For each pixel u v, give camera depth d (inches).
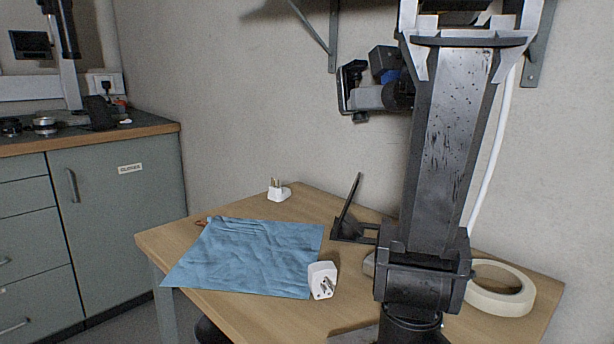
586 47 19.59
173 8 51.28
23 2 58.59
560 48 20.42
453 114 8.96
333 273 20.38
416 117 9.56
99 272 55.60
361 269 23.84
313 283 20.27
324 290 19.76
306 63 34.98
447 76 8.45
